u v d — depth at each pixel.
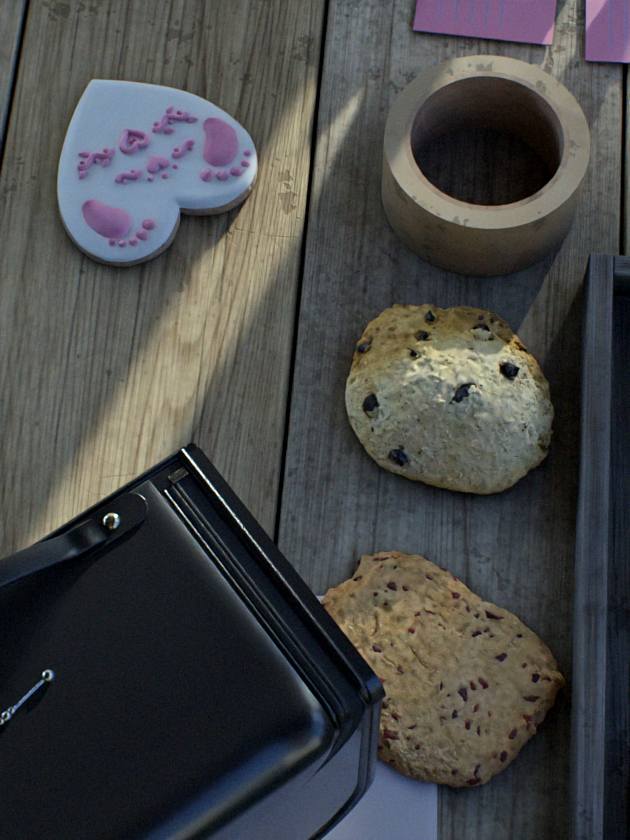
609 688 0.939
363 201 1.064
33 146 1.078
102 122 1.073
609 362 0.989
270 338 1.029
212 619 0.781
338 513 0.987
